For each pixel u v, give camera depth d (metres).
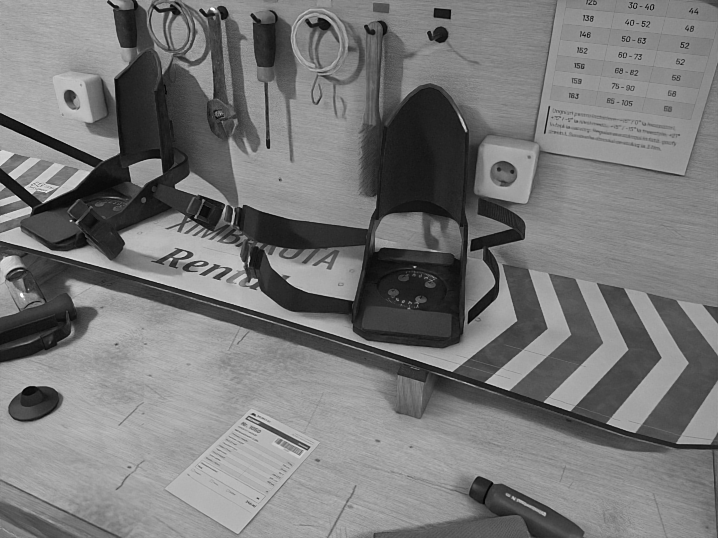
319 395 0.813
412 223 1.033
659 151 0.819
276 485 0.689
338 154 1.026
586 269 0.948
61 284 1.022
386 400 0.807
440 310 0.824
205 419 0.773
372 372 0.852
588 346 0.786
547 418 0.783
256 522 0.650
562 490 0.690
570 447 0.743
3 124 0.992
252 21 0.935
